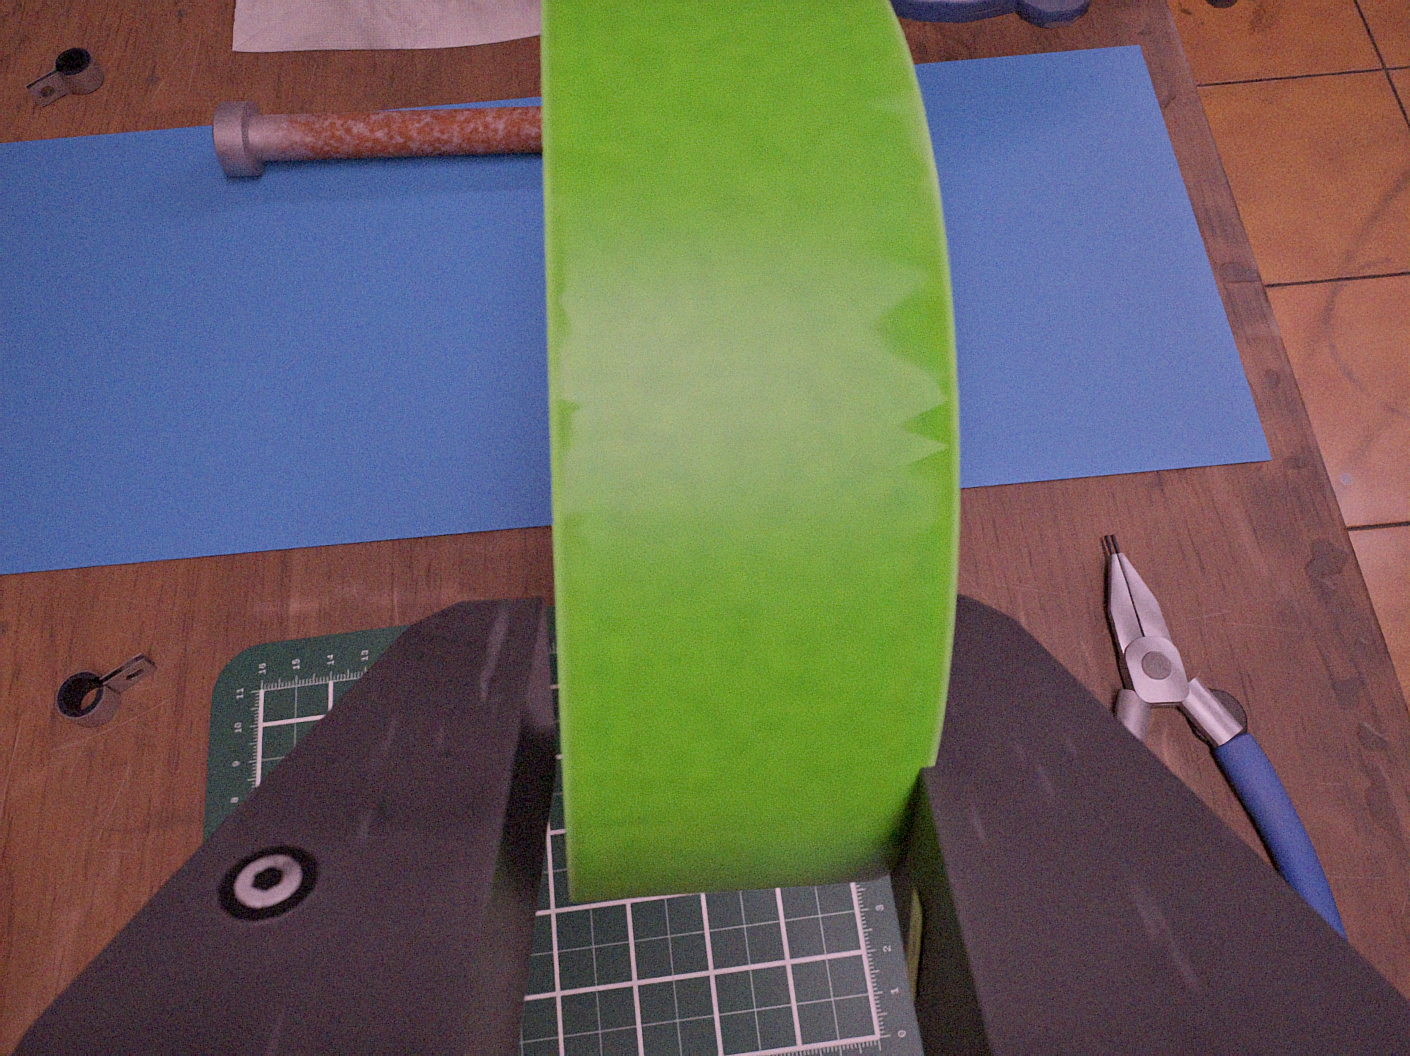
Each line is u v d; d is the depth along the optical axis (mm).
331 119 538
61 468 495
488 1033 104
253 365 513
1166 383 497
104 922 418
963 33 585
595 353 105
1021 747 121
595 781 115
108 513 485
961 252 528
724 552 107
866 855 130
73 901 422
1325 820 421
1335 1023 94
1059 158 549
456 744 122
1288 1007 95
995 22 587
